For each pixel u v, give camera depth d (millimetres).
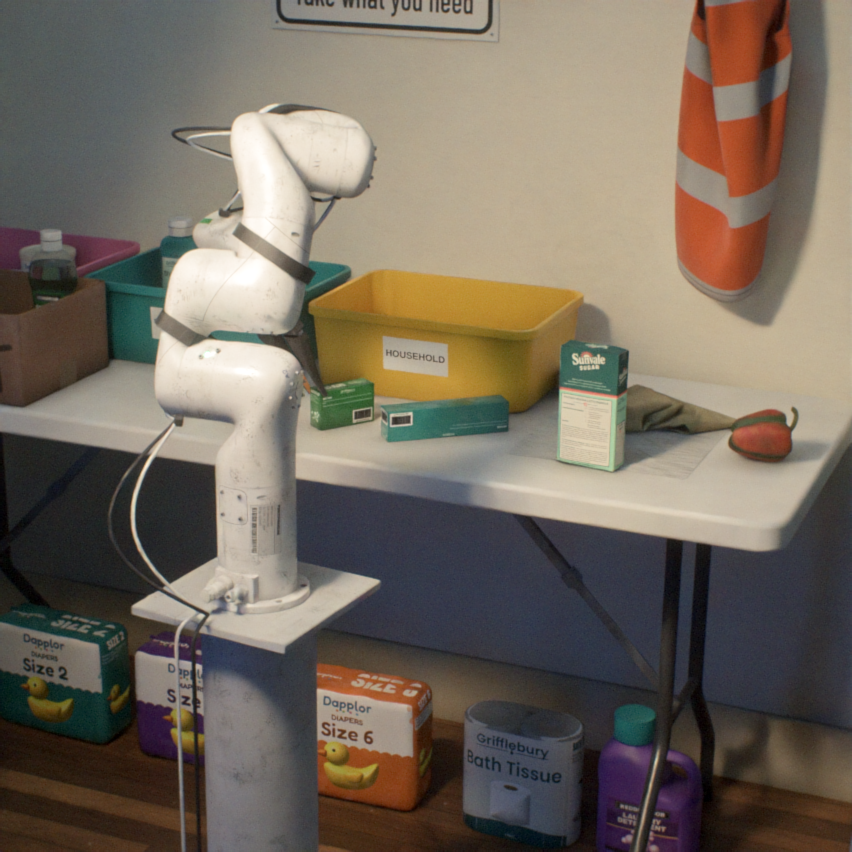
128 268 3188
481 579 3332
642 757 2905
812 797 3183
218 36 3211
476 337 2806
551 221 3073
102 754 3299
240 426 2110
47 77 3372
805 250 2920
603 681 3291
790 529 2438
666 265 3018
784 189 2904
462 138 3091
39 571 3729
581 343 2576
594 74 2969
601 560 3226
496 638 3357
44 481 3655
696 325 3028
